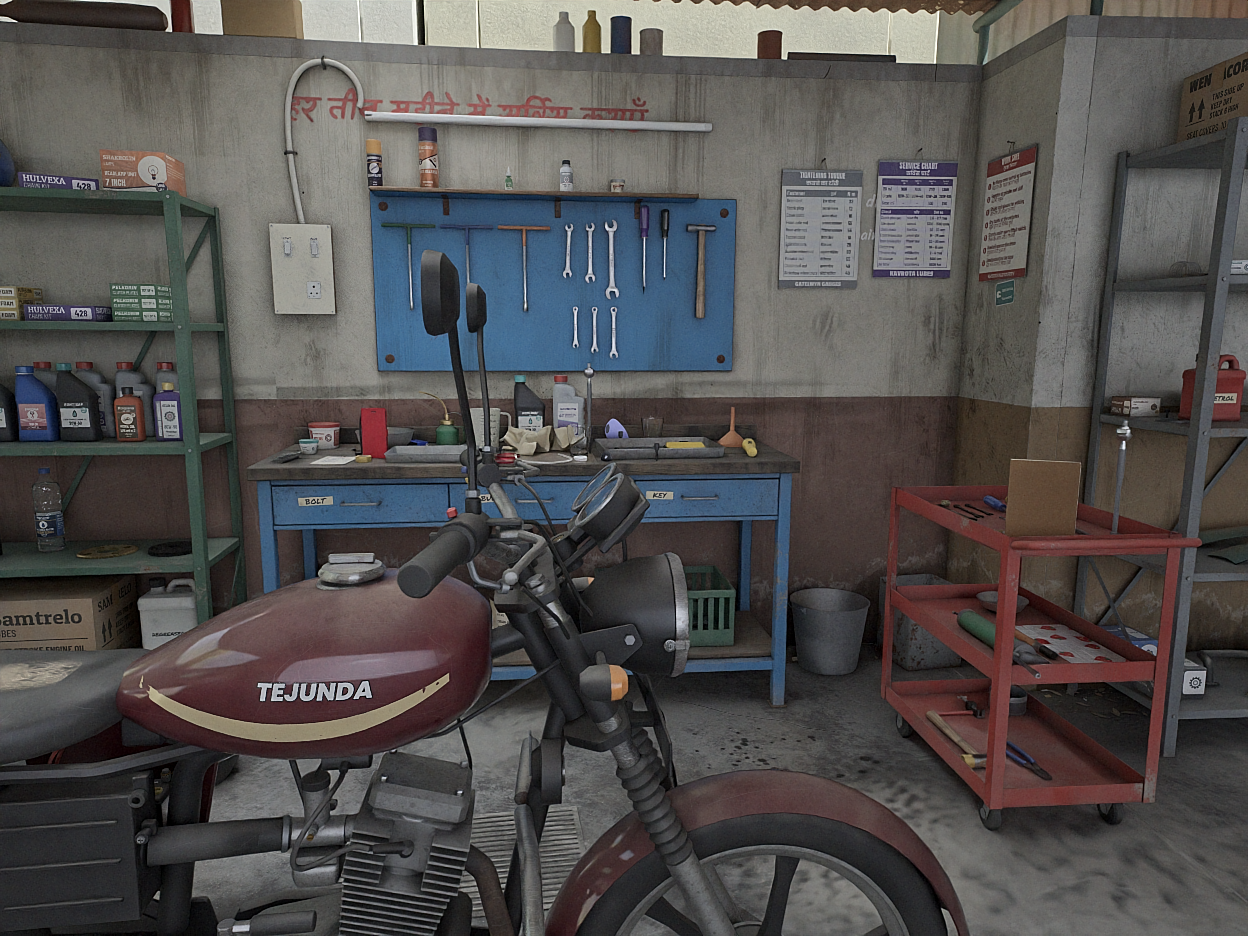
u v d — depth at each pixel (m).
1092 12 2.770
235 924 1.029
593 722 1.107
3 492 3.086
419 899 1.149
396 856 1.163
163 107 2.941
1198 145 2.475
